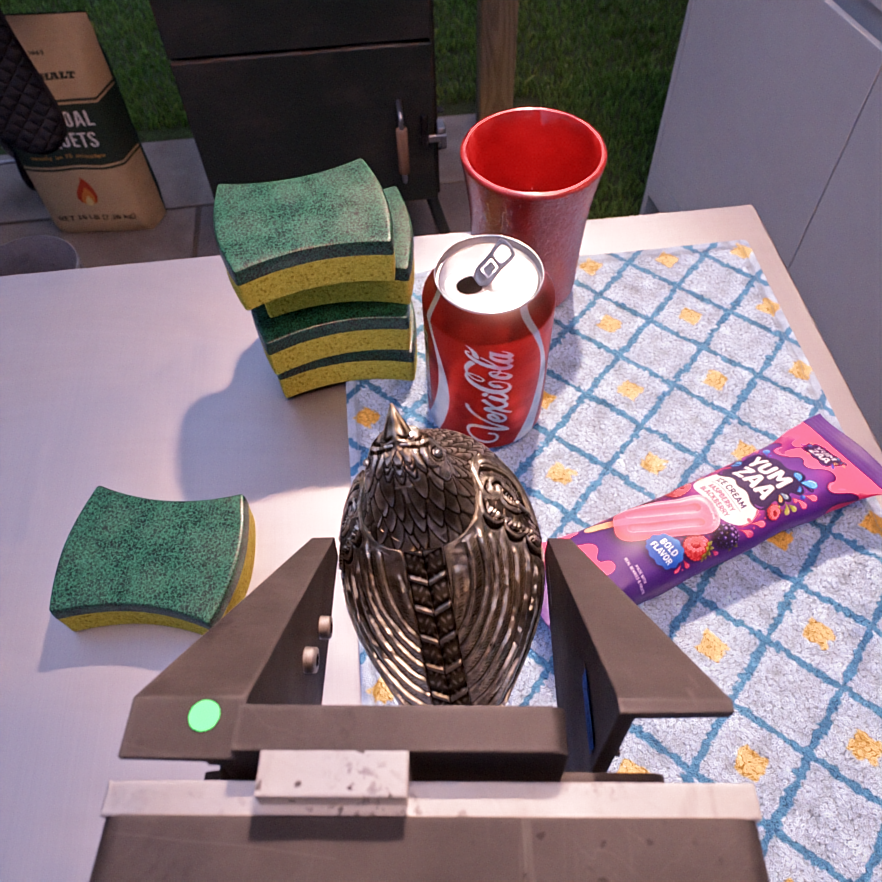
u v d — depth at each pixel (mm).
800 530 407
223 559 379
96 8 2495
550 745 118
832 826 328
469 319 356
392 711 121
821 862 320
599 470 431
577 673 168
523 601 211
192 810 117
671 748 347
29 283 530
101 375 482
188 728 124
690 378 466
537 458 436
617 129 2090
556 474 430
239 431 456
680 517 378
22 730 361
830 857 321
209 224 1915
